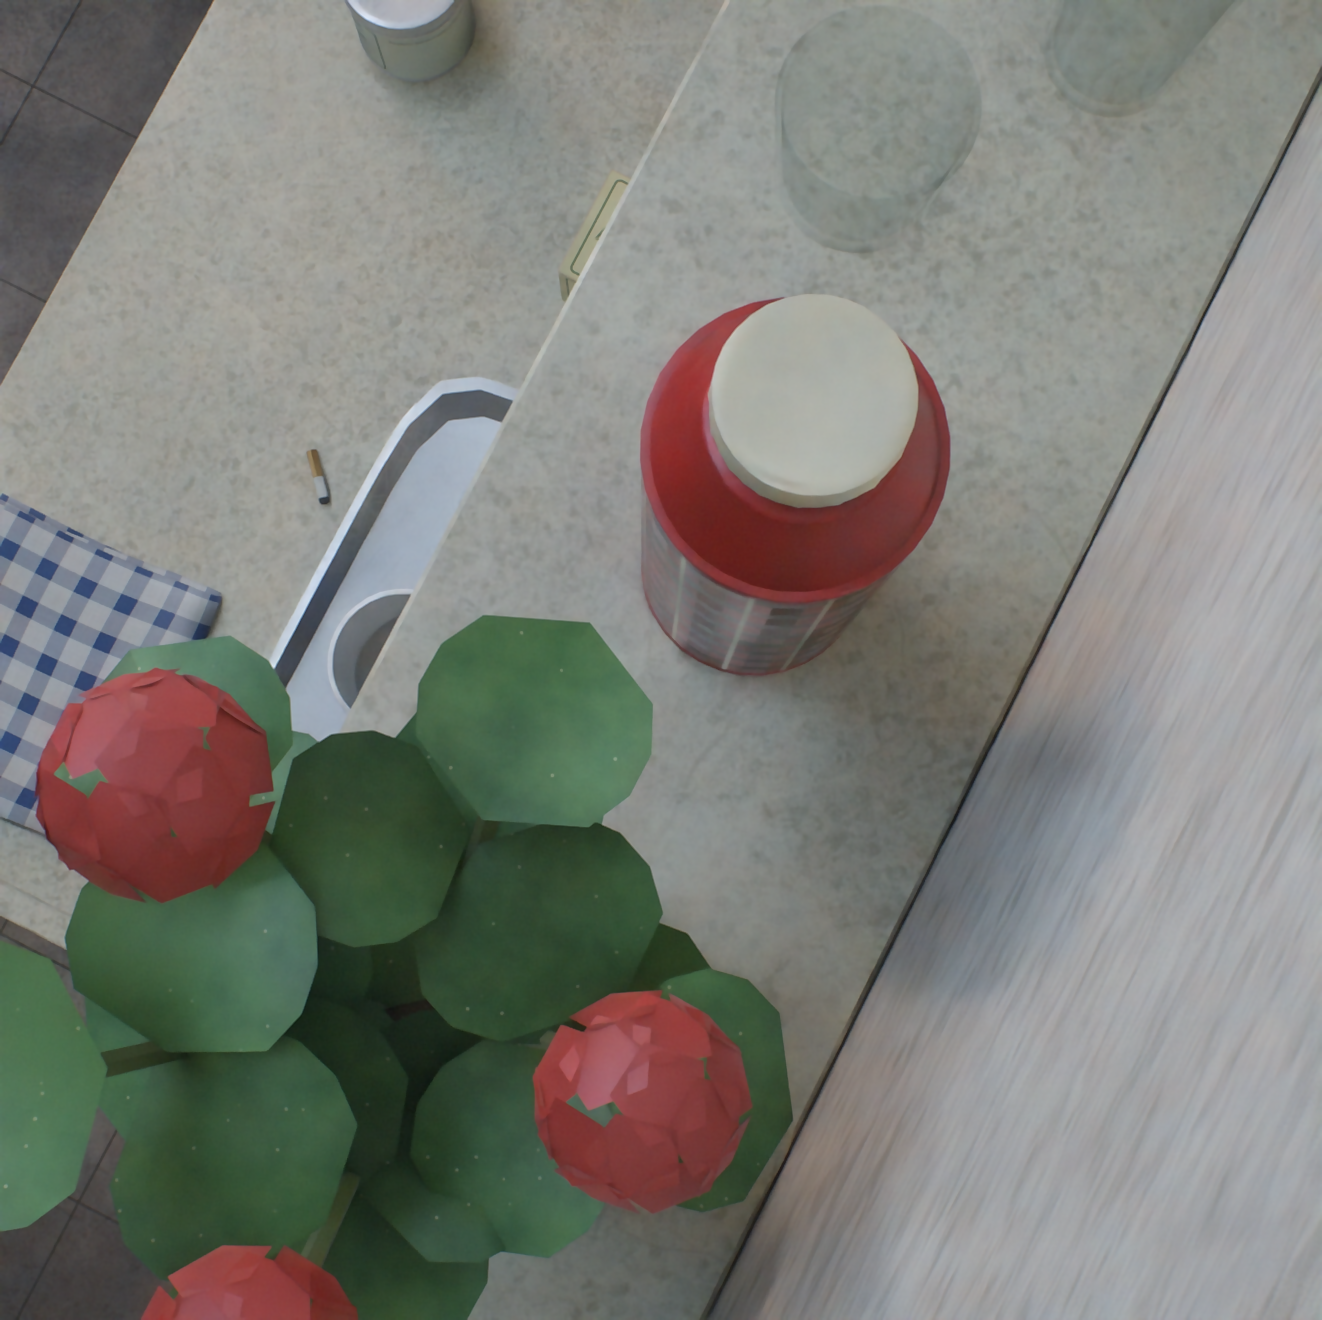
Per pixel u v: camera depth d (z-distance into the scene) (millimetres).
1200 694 420
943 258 700
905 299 698
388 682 685
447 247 1233
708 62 706
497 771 456
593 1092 408
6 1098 427
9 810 1191
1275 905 303
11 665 1201
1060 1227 328
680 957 522
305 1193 467
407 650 686
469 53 1245
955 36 708
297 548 1215
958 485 692
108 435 1221
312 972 453
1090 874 437
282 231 1233
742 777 682
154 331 1227
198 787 377
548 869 474
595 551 690
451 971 476
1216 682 412
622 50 1245
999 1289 345
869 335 441
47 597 1205
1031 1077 398
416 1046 494
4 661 1202
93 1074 432
